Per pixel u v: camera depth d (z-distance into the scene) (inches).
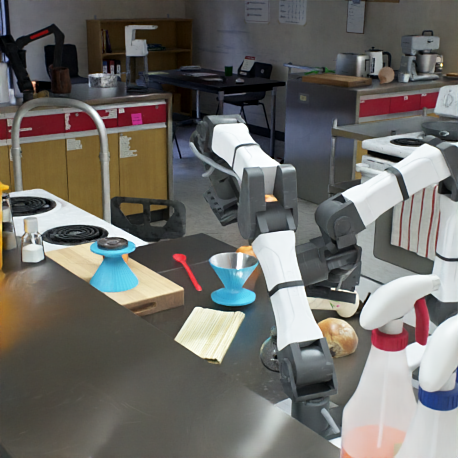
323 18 301.73
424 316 32.33
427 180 55.08
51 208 102.79
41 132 191.93
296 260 53.05
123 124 204.84
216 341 65.47
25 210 101.23
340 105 224.61
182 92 378.78
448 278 57.89
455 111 156.45
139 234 177.83
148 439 41.69
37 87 199.60
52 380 47.65
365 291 157.27
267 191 55.04
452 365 26.55
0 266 65.37
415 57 239.63
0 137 186.13
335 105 226.22
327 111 229.29
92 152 201.53
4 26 326.75
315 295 59.52
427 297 60.11
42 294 60.52
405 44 238.99
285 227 54.09
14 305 58.43
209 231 213.33
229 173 58.56
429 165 54.67
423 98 236.94
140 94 205.92
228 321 69.44
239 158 55.91
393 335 31.33
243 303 72.51
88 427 42.73
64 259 80.09
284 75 325.46
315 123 234.26
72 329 54.58
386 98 227.38
